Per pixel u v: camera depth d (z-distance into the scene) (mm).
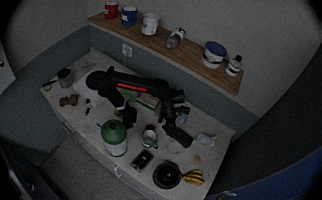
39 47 806
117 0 852
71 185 1335
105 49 1225
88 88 1007
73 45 1116
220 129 1086
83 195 1309
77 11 938
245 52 684
